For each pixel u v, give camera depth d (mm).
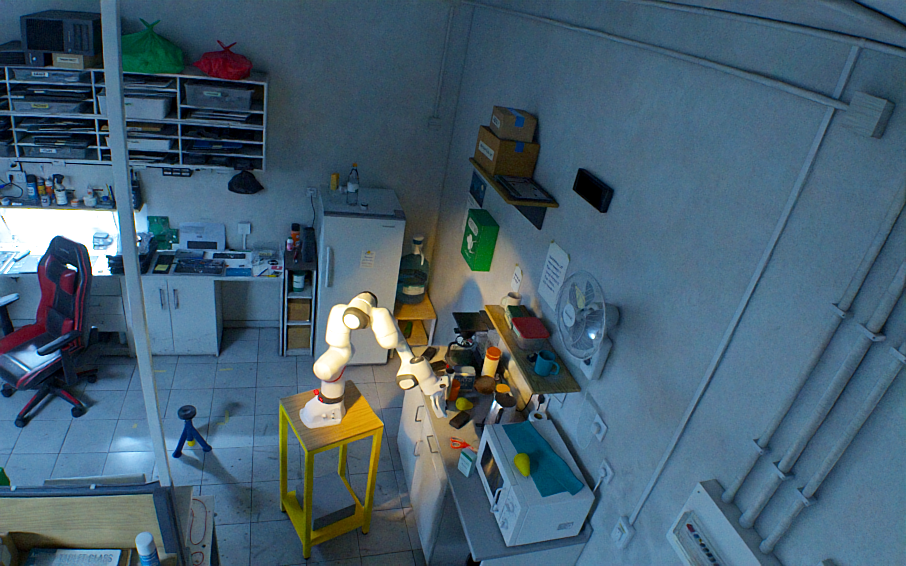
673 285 1831
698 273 1720
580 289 2165
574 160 2463
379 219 3746
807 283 1342
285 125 3836
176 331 3949
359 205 3843
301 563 2859
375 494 3358
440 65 3925
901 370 1101
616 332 2140
